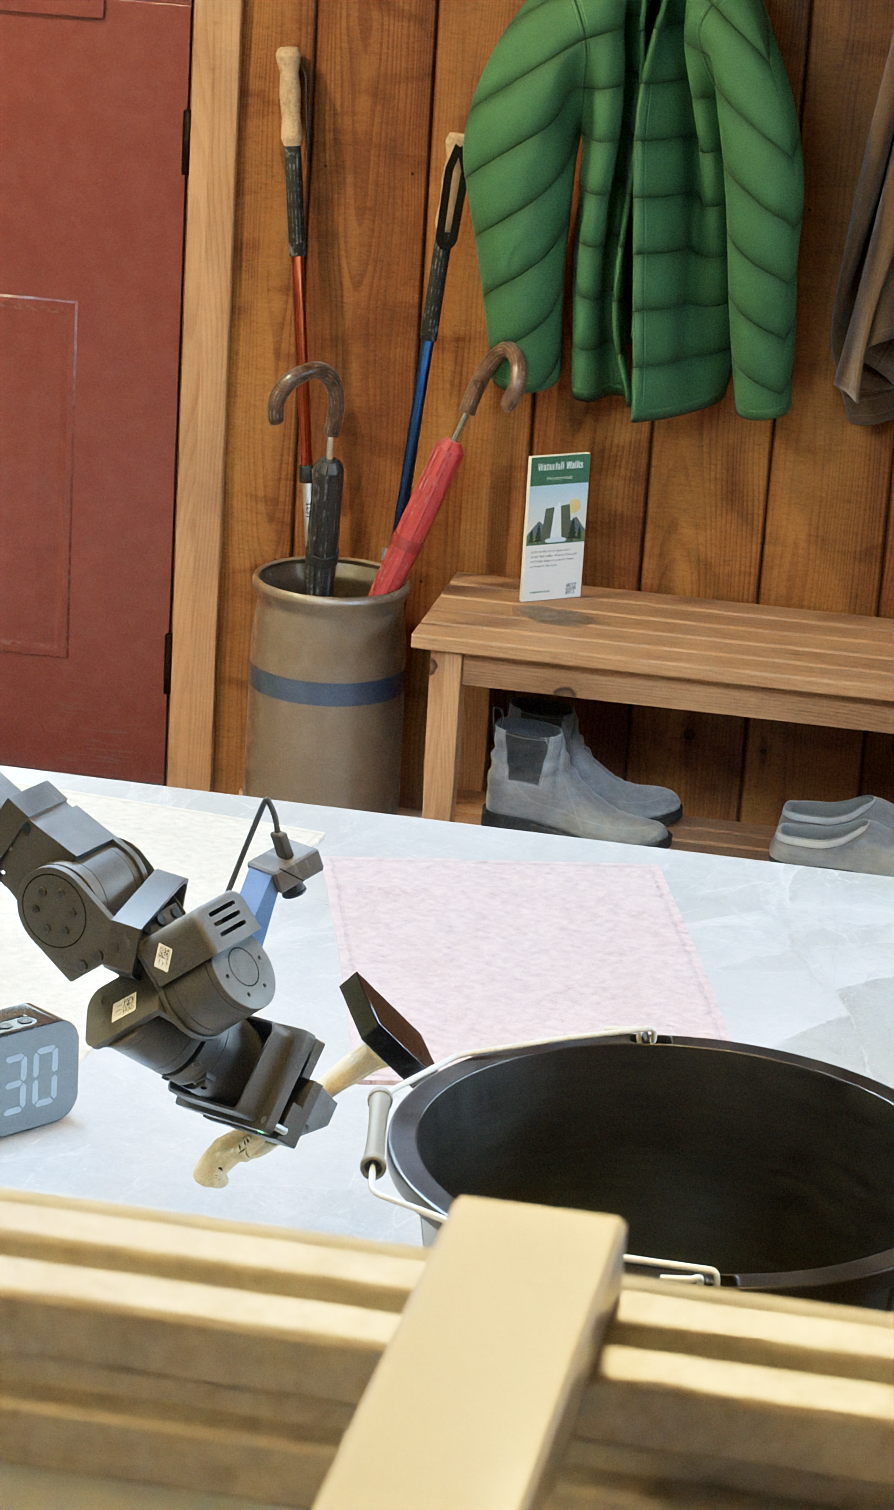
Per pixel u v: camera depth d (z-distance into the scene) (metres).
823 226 5.110
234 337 5.329
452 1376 0.660
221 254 5.276
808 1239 2.124
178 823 3.236
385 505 5.362
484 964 2.951
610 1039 2.140
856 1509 0.703
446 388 5.289
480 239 5.057
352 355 5.302
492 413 5.287
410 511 5.180
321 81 5.188
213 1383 0.715
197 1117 2.640
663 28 4.932
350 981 2.340
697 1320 0.722
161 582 5.468
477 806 5.321
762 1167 2.136
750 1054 2.131
